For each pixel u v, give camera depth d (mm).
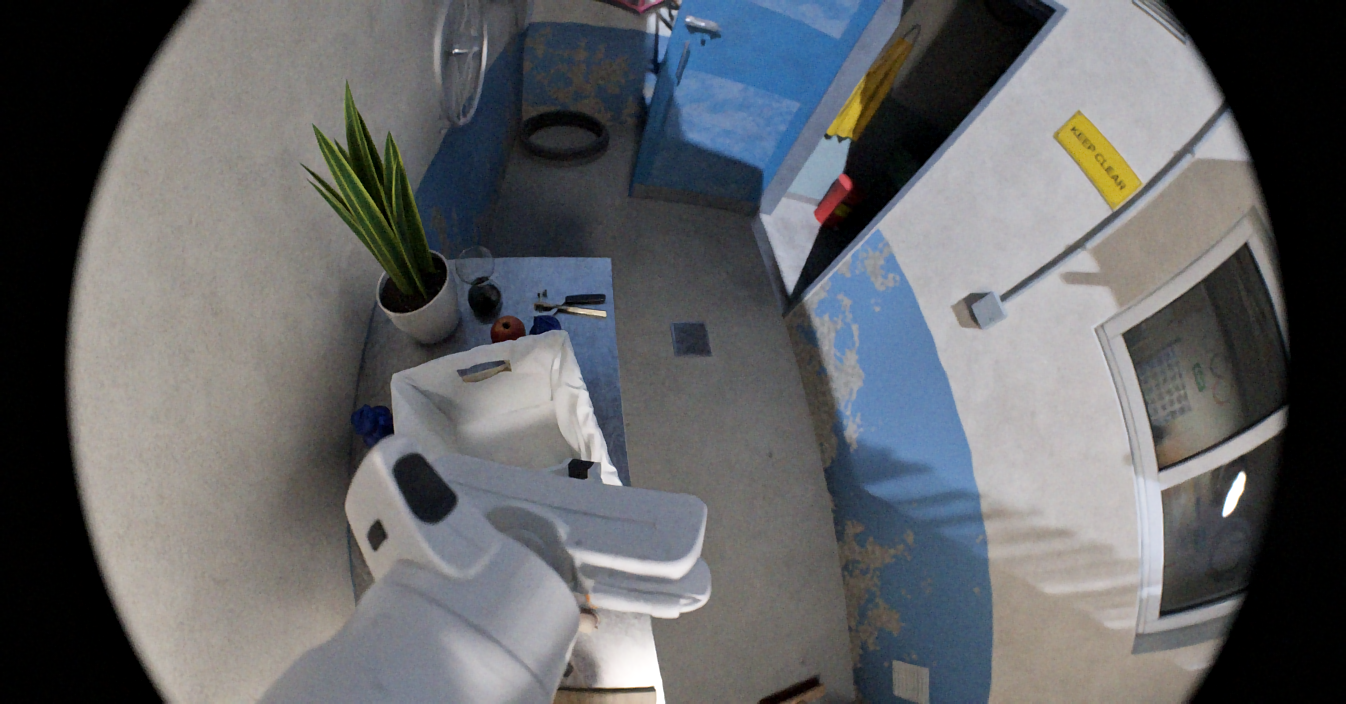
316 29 157
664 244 2001
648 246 1961
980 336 889
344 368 477
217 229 141
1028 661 494
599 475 251
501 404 547
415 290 492
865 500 1403
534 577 117
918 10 1004
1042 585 560
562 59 1791
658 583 157
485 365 612
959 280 948
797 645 1296
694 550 169
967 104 1567
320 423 391
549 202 1905
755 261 2160
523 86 1916
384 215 364
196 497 110
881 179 2404
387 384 536
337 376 452
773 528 1510
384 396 526
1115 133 277
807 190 2530
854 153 2159
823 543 1542
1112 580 332
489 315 652
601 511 194
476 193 1330
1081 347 545
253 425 231
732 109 1543
